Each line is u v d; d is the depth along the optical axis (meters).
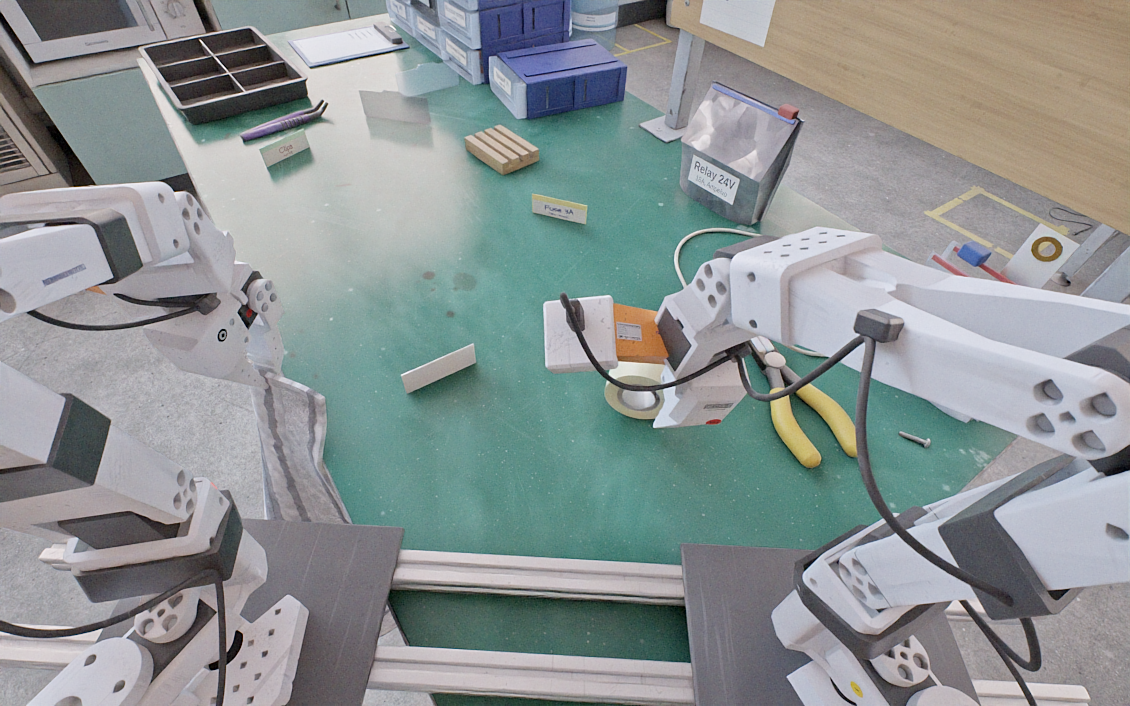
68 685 0.236
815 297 0.198
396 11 1.001
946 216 1.998
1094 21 0.390
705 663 0.314
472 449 0.433
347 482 0.411
